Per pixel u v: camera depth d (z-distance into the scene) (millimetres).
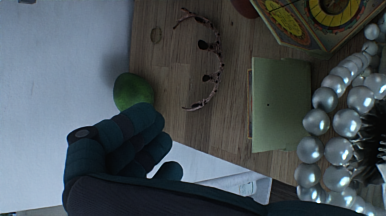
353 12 327
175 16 571
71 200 100
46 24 595
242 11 401
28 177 619
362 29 328
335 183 154
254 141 321
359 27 324
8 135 584
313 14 364
